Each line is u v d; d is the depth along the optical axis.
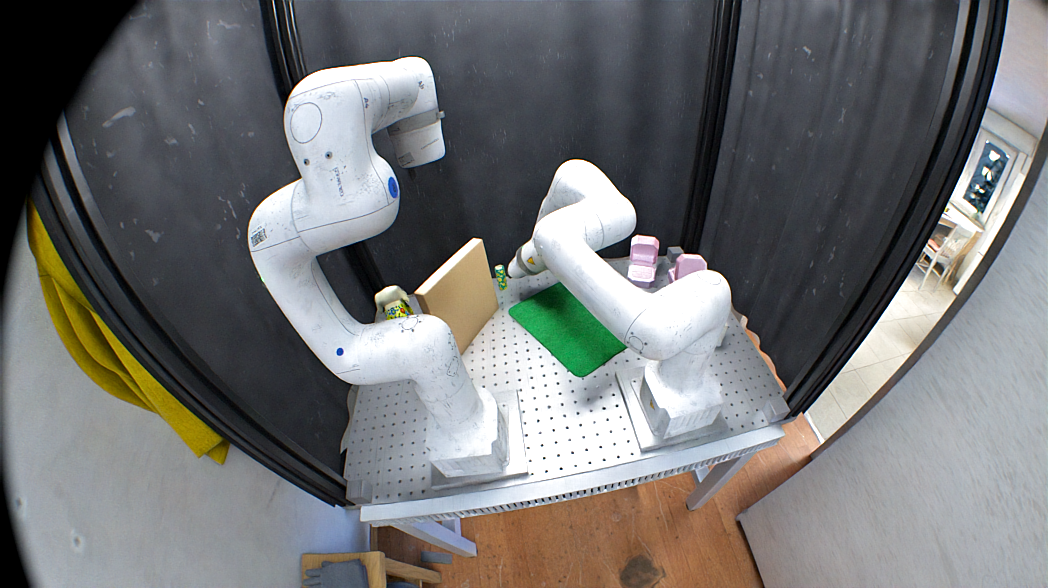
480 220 0.736
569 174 0.446
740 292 0.767
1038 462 0.161
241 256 0.310
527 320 0.776
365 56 0.336
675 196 0.795
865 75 0.231
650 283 0.837
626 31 0.429
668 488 1.277
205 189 0.198
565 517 1.210
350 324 0.340
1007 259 0.183
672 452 0.582
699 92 0.563
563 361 0.700
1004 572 0.185
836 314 0.479
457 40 0.379
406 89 0.215
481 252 0.659
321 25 0.233
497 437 0.496
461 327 0.681
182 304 0.194
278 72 0.253
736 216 0.700
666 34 0.441
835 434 1.160
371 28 0.291
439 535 0.820
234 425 0.253
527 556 1.118
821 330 0.525
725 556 1.105
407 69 0.210
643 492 1.269
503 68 0.458
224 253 0.270
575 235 0.399
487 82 0.472
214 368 0.259
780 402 0.598
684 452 0.582
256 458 0.320
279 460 0.333
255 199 0.317
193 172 0.163
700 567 1.086
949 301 2.290
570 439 0.599
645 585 1.055
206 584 0.295
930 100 0.162
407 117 0.294
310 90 0.115
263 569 0.494
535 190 0.722
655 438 0.578
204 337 0.239
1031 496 0.166
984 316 0.244
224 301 0.271
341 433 0.580
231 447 0.505
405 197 0.635
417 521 0.531
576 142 0.636
